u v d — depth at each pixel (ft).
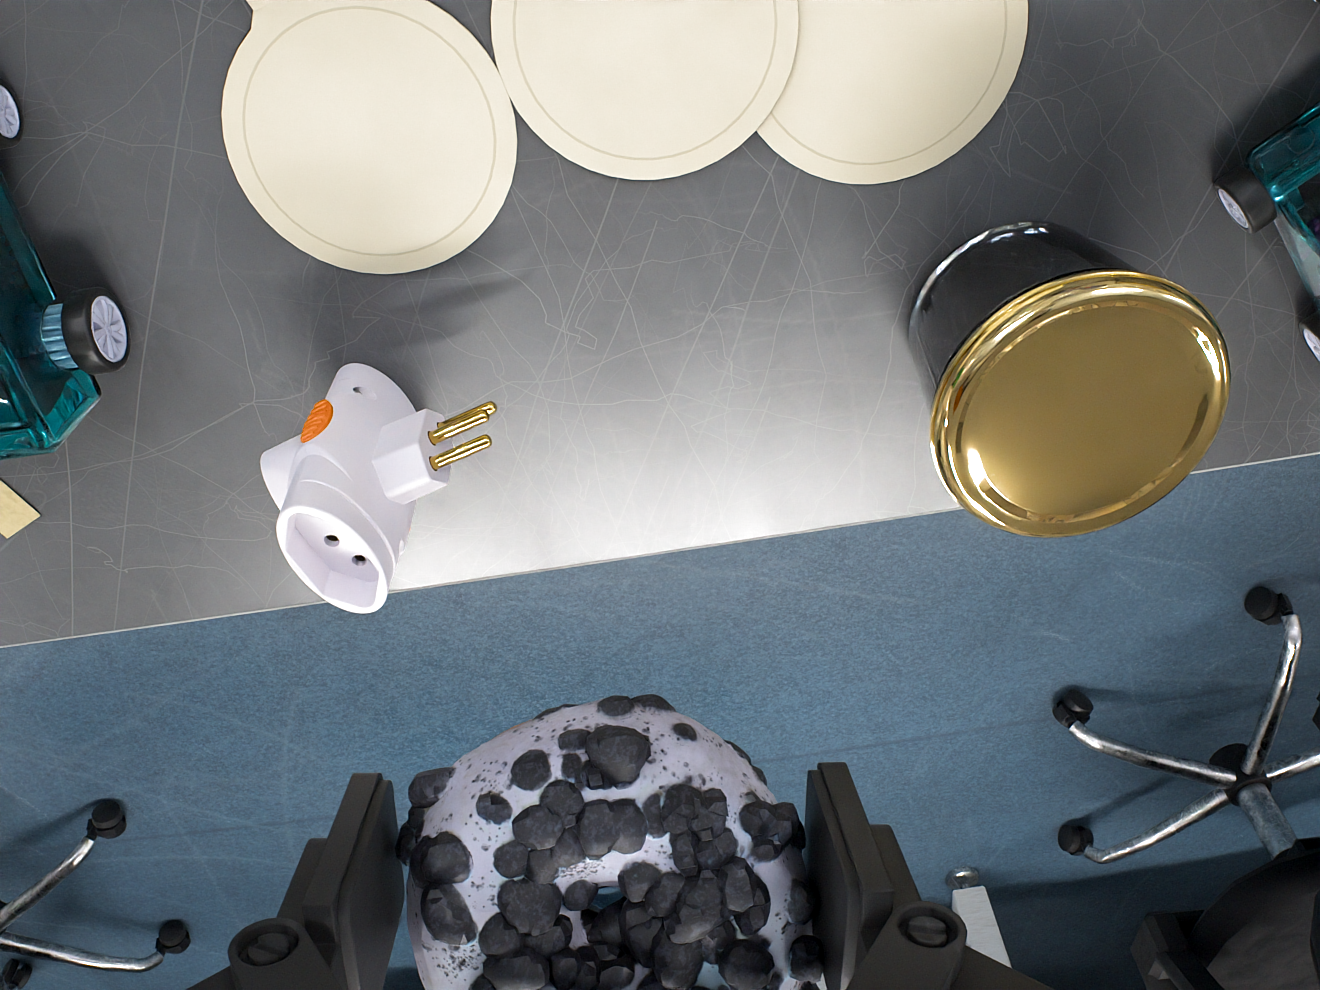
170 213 1.006
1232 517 4.892
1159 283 0.873
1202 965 4.369
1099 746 5.263
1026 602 5.132
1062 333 0.883
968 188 1.033
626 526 1.253
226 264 1.040
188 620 1.319
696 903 0.592
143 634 4.976
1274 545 5.009
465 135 0.976
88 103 0.941
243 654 5.078
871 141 0.998
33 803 5.660
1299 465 4.736
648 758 0.616
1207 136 1.012
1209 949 4.416
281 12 0.904
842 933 0.563
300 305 1.070
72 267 1.031
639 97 0.962
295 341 1.093
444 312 1.083
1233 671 5.509
